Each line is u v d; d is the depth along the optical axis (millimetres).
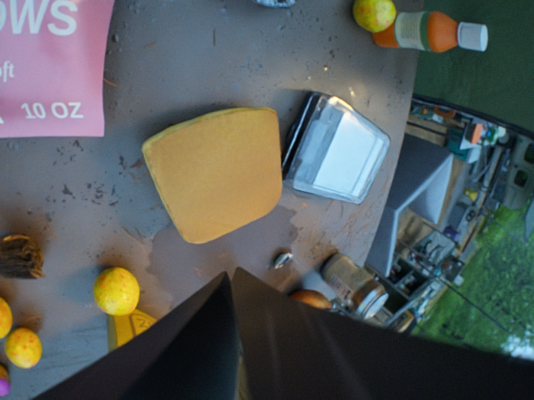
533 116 235
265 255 335
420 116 1760
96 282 189
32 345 164
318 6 202
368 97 298
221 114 178
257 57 202
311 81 243
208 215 205
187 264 271
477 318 16763
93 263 206
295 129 252
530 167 4004
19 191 139
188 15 154
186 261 268
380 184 412
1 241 118
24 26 63
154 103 177
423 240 3295
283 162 261
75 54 94
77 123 124
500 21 221
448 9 297
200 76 186
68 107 111
